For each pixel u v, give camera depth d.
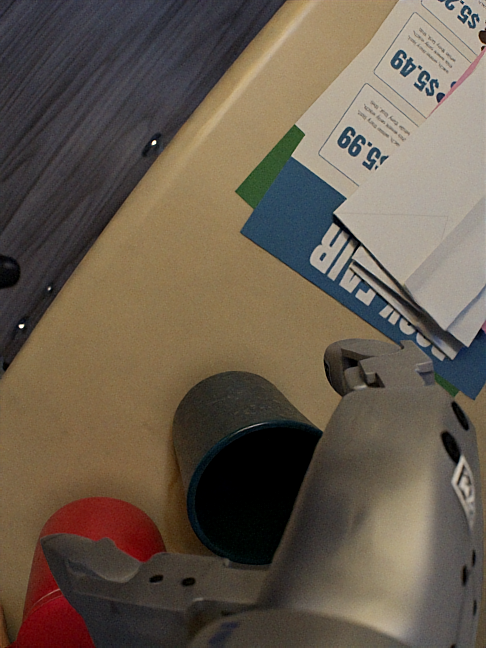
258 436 0.356
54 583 0.254
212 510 0.296
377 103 0.339
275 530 0.289
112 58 1.136
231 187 0.333
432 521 0.100
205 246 0.337
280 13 0.325
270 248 0.344
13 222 1.165
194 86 1.183
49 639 0.239
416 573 0.093
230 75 0.326
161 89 1.170
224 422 0.267
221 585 0.124
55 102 1.132
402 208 0.344
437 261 0.347
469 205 0.347
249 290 0.348
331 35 0.326
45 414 0.338
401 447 0.116
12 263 1.164
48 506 0.350
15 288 1.193
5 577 0.354
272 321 0.355
